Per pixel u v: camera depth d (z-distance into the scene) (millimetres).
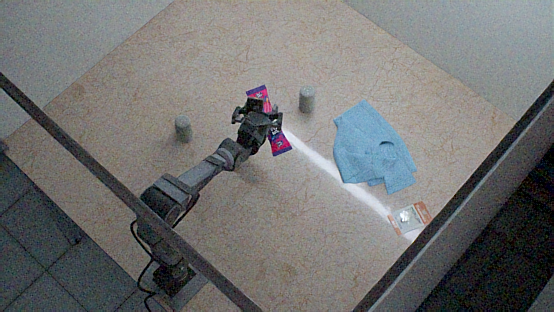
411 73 2311
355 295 1974
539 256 2815
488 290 2755
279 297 1975
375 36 2382
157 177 2154
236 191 2128
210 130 2226
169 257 1802
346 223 2074
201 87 2301
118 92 2298
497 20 1982
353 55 2348
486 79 2191
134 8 2326
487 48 2091
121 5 2265
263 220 2083
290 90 2289
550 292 1884
